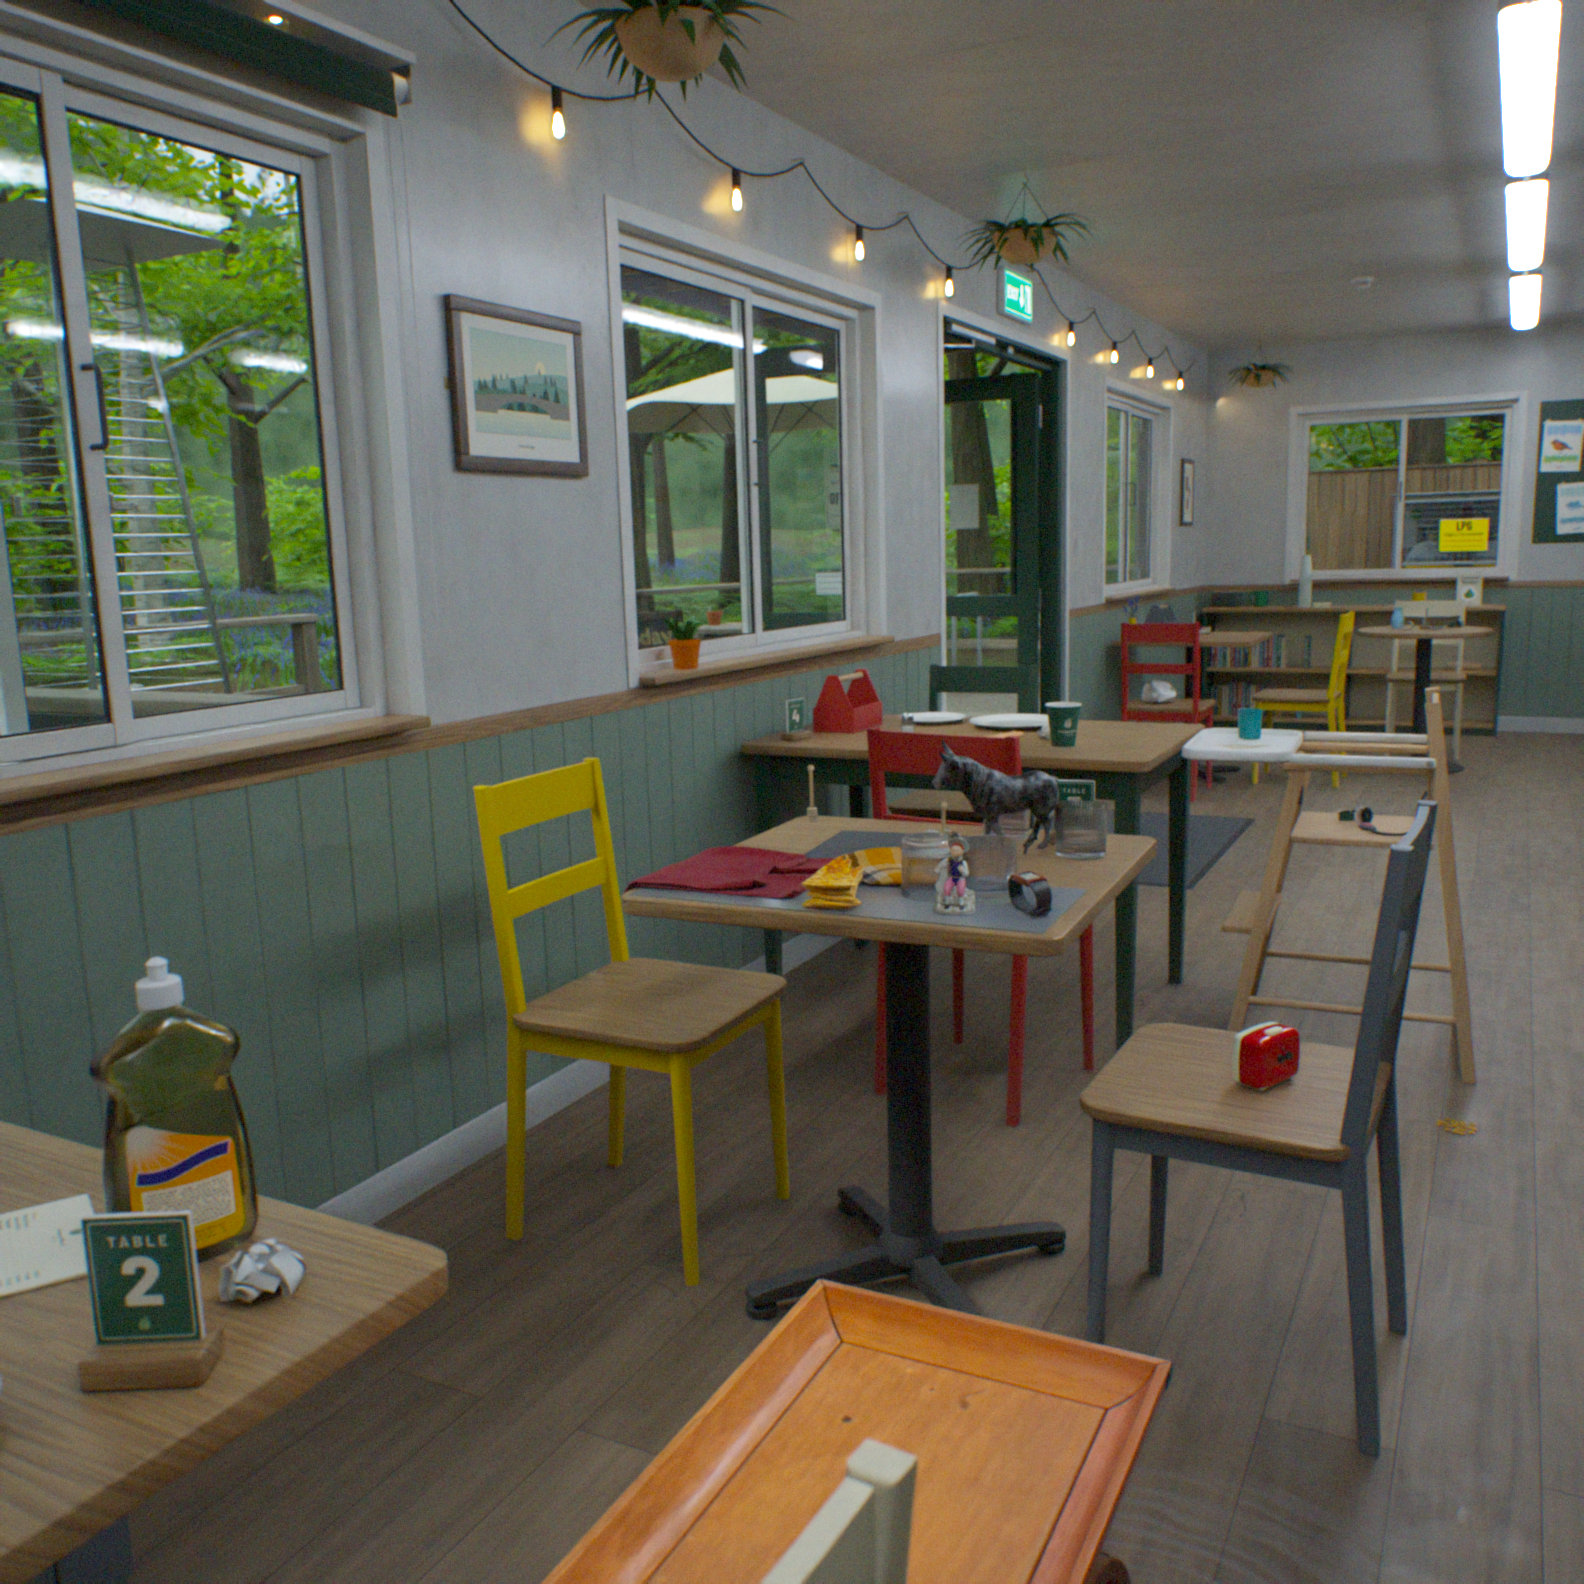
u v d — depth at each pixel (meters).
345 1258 1.060
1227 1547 1.775
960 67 3.573
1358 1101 1.868
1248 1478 1.904
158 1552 1.823
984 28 3.307
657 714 3.516
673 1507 1.141
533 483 3.033
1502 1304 2.311
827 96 3.771
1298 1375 2.133
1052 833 2.427
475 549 2.876
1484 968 4.077
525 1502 1.898
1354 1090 1.869
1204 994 3.920
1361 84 3.803
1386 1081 2.114
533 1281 2.476
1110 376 7.148
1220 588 9.477
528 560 3.032
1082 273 6.383
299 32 2.368
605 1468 1.964
